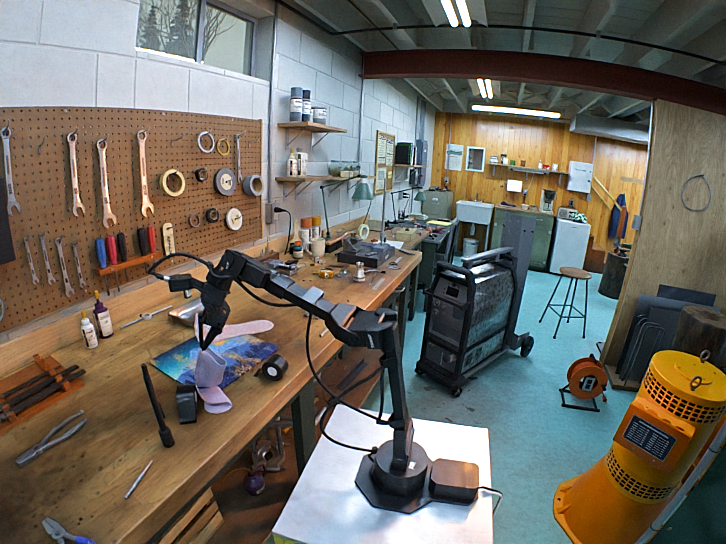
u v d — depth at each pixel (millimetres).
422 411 1997
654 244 2021
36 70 607
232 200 1503
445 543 574
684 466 830
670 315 1956
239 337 1019
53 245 769
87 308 916
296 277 1580
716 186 1706
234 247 1615
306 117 1784
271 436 1460
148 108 1011
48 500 377
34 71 603
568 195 4874
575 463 1516
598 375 1888
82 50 718
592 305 3686
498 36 2292
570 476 1436
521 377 2336
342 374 1986
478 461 798
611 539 959
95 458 499
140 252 1085
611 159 5180
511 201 5261
